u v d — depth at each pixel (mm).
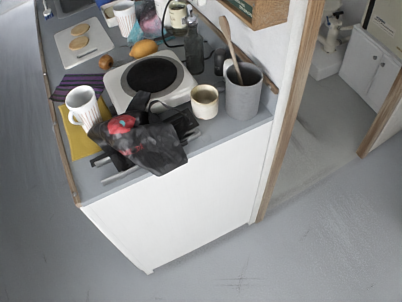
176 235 1270
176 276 1528
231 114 899
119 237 1036
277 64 778
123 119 804
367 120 2036
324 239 1593
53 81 1051
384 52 1747
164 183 904
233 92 819
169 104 900
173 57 979
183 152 842
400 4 1463
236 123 900
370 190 1736
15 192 1826
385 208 1661
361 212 1662
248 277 1509
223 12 907
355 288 1420
